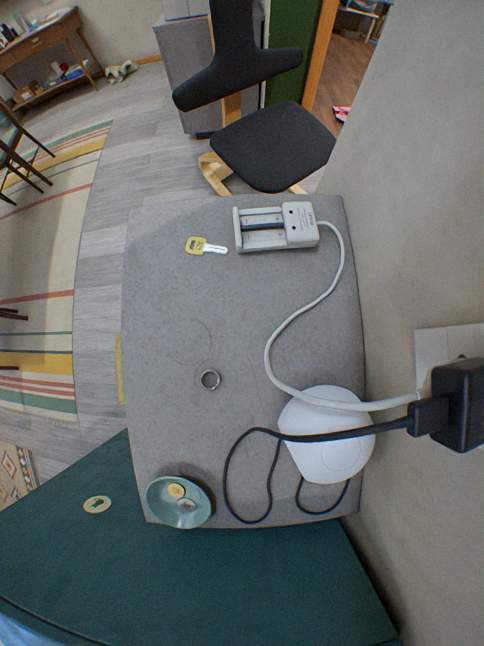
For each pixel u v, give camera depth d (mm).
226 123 821
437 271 130
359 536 207
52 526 189
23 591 78
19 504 204
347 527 247
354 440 153
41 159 1277
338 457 149
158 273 259
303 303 255
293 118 711
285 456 234
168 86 1355
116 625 83
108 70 1287
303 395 130
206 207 269
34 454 1003
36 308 1119
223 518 223
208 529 253
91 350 1094
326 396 183
